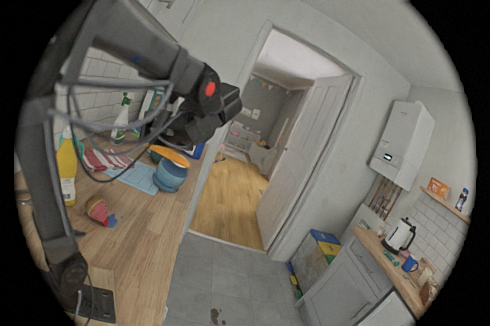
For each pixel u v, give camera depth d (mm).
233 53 1490
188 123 329
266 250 2255
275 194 2574
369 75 1610
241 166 4962
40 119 95
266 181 4680
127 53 156
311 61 2955
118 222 490
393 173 1414
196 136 341
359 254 1167
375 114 1733
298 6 1377
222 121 387
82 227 392
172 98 396
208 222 2329
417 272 866
